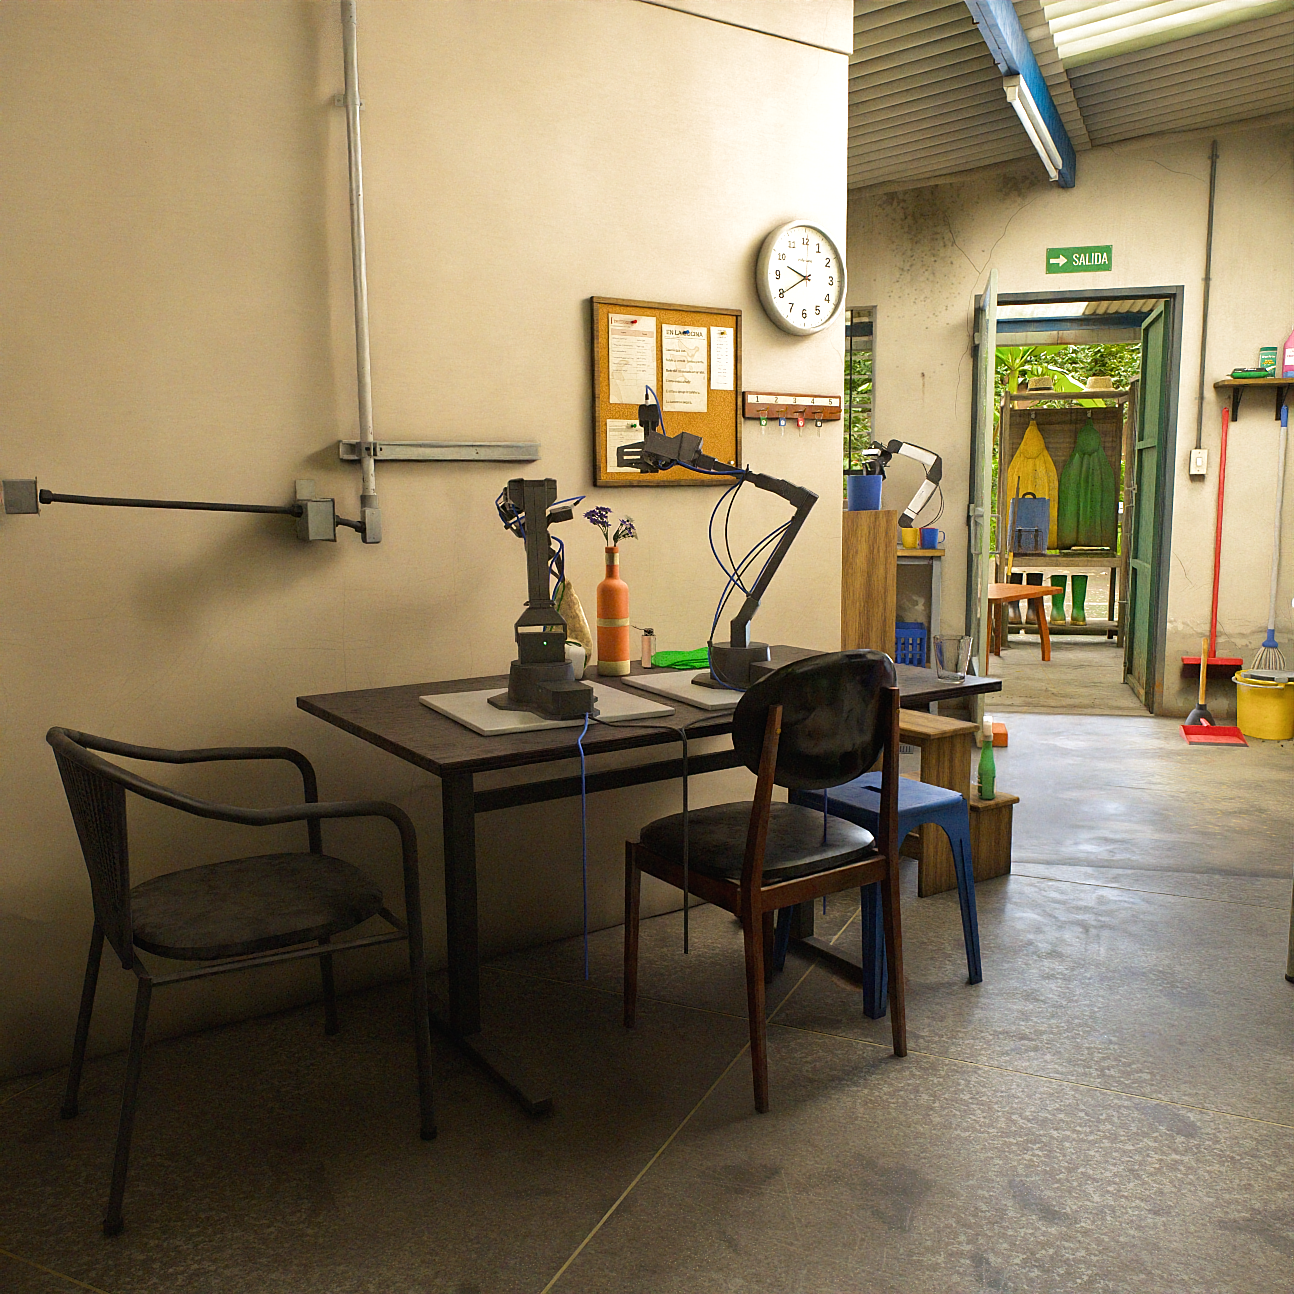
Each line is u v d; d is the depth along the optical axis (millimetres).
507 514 2628
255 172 2393
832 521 3371
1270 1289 1688
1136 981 2733
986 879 3442
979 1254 1771
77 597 2297
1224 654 5719
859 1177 1971
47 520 2253
